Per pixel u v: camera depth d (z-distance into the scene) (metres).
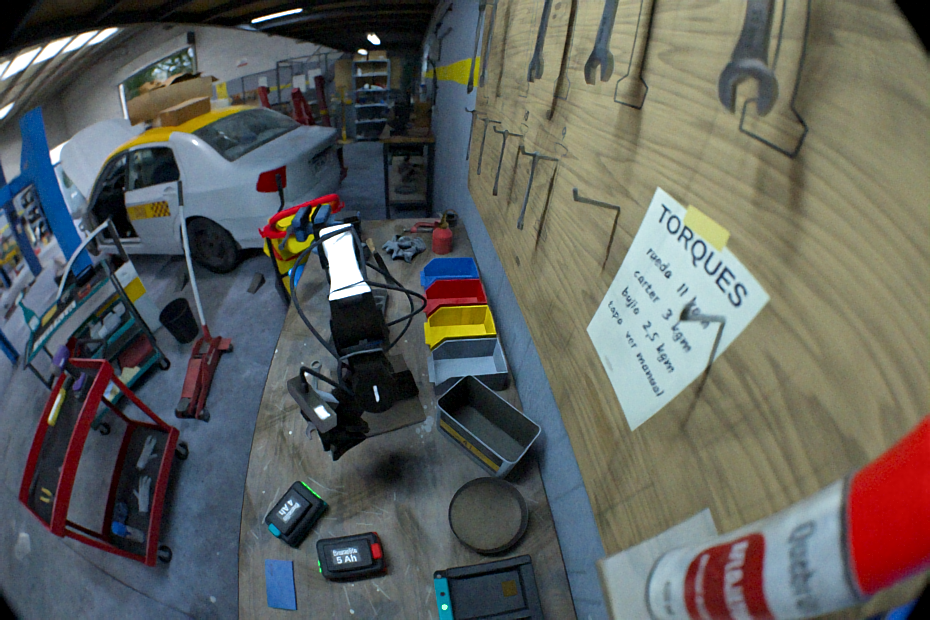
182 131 1.510
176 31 3.675
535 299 0.558
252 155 1.834
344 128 5.812
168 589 0.603
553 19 0.329
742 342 0.160
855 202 0.059
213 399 1.467
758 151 0.121
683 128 0.184
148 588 0.541
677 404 0.226
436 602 0.382
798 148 0.088
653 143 0.225
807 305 0.105
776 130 0.100
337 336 0.398
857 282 0.067
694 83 0.154
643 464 0.265
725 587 0.071
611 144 0.289
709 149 0.164
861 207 0.055
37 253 2.534
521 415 0.562
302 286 0.938
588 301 0.380
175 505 0.951
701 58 0.135
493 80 0.678
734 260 0.163
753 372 0.149
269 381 0.671
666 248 0.235
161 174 1.844
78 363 0.627
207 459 1.199
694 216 0.196
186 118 1.594
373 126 6.093
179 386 1.468
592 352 0.375
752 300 0.150
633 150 0.256
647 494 0.251
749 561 0.068
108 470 0.884
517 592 0.381
